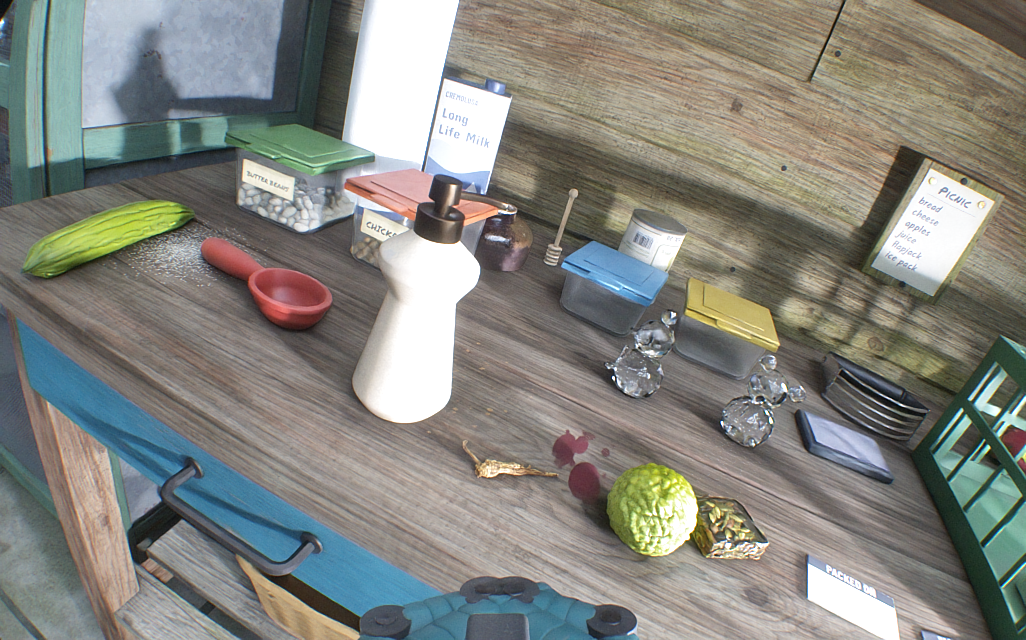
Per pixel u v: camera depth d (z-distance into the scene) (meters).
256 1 0.699
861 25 0.626
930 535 0.448
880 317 0.754
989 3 0.446
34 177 0.513
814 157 0.708
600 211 0.839
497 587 0.173
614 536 0.347
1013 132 0.602
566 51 0.766
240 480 0.385
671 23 0.701
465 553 0.302
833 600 0.346
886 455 0.556
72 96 0.513
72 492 0.570
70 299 0.376
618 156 0.802
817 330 0.791
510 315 0.574
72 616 0.858
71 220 0.469
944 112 0.626
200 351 0.377
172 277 0.444
